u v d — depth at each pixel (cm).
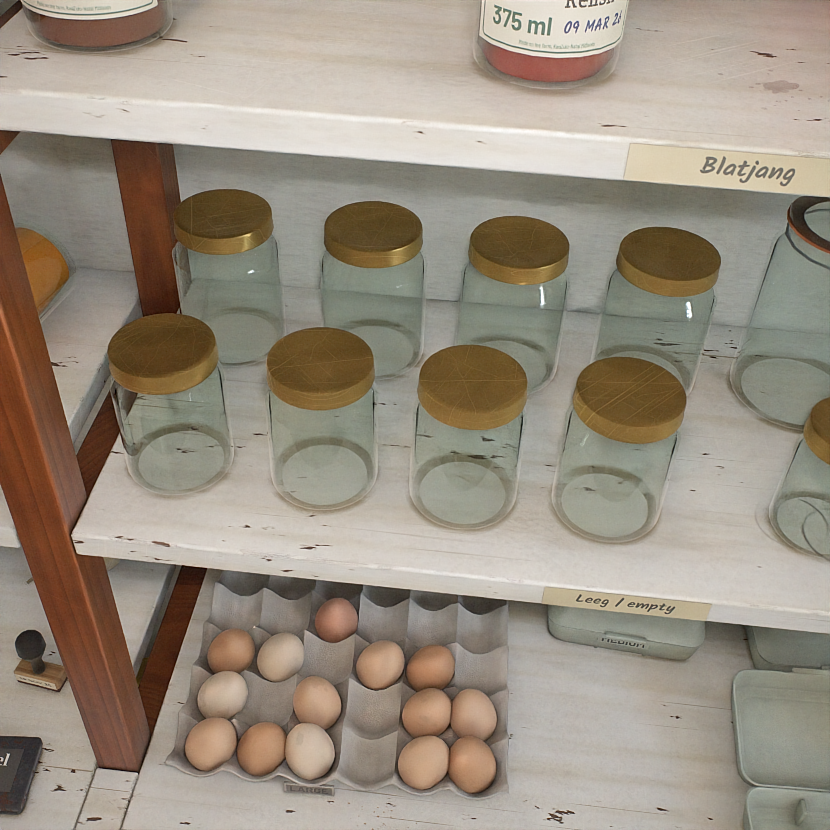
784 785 90.2
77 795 88.1
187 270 90.3
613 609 67.6
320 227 88.1
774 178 45.8
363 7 56.2
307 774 87.5
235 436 76.3
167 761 86.9
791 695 94.8
